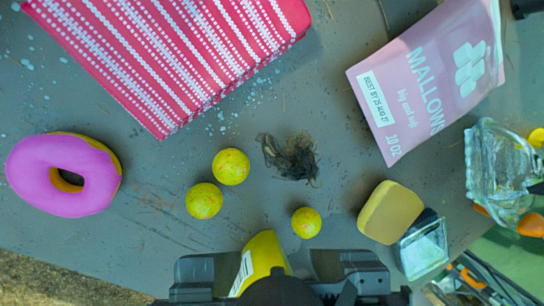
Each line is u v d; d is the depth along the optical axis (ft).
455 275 4.930
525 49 1.195
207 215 0.926
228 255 0.604
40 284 4.422
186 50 0.786
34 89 0.750
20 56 0.710
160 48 0.761
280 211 1.205
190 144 0.948
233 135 0.980
